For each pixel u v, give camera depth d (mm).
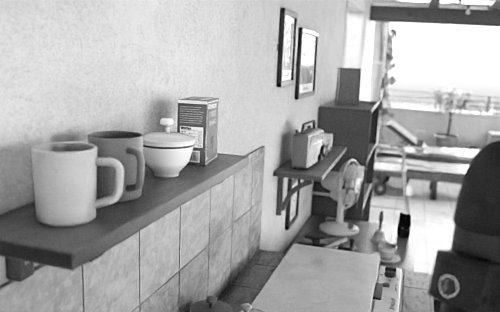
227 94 1525
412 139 7837
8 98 689
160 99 1120
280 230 2399
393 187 7085
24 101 720
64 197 646
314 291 1523
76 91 833
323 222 3005
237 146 1664
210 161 1100
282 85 2072
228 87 1527
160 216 780
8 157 701
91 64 865
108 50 909
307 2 2475
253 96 1778
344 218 3114
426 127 10242
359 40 5049
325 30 3034
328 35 3154
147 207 760
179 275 1293
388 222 5506
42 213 655
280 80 2048
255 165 1853
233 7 1499
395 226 2984
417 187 7144
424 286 1743
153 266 1146
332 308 1421
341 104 3164
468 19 5471
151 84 1074
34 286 764
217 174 1002
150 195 825
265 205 2085
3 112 683
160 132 960
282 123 2224
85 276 893
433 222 5567
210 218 1465
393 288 1652
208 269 1493
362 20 5009
